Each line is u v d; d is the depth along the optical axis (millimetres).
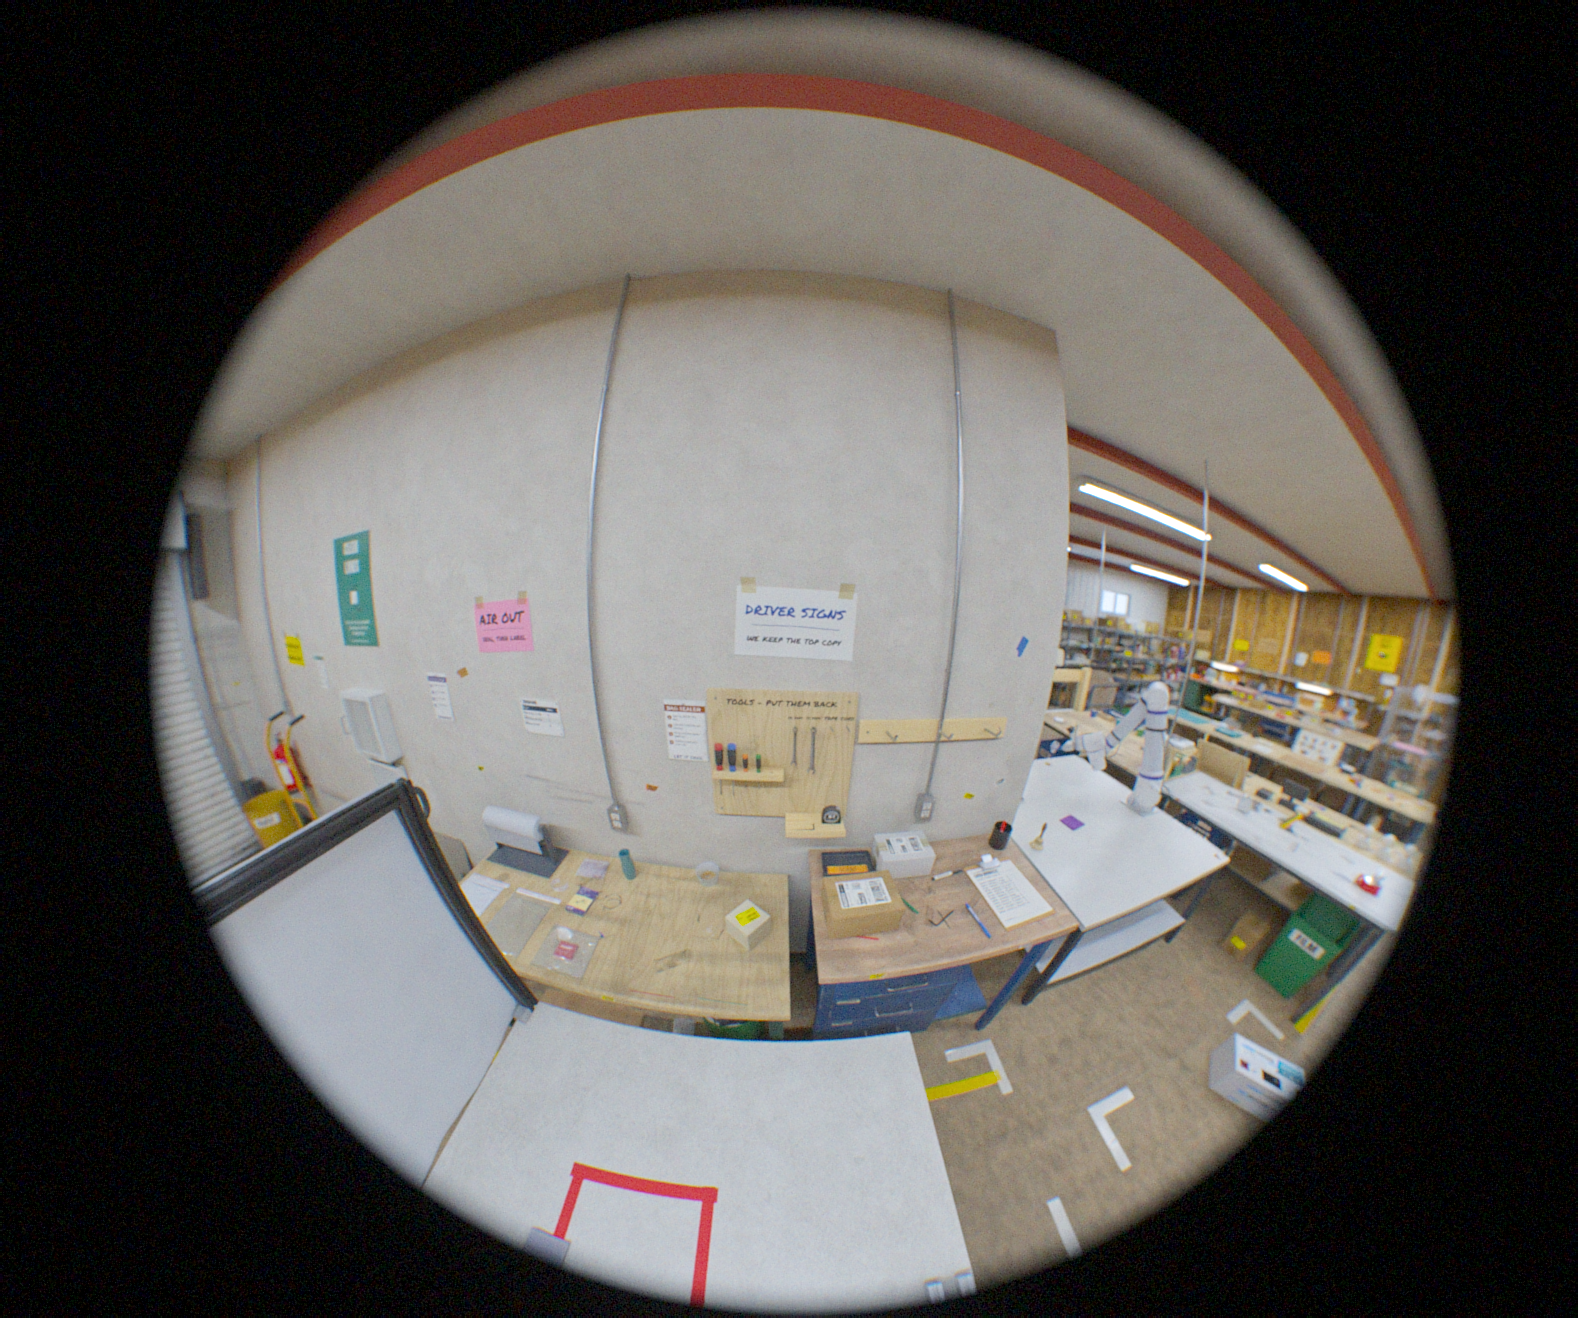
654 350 813
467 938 463
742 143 327
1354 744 1384
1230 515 1625
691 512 952
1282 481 987
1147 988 885
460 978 412
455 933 443
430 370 705
